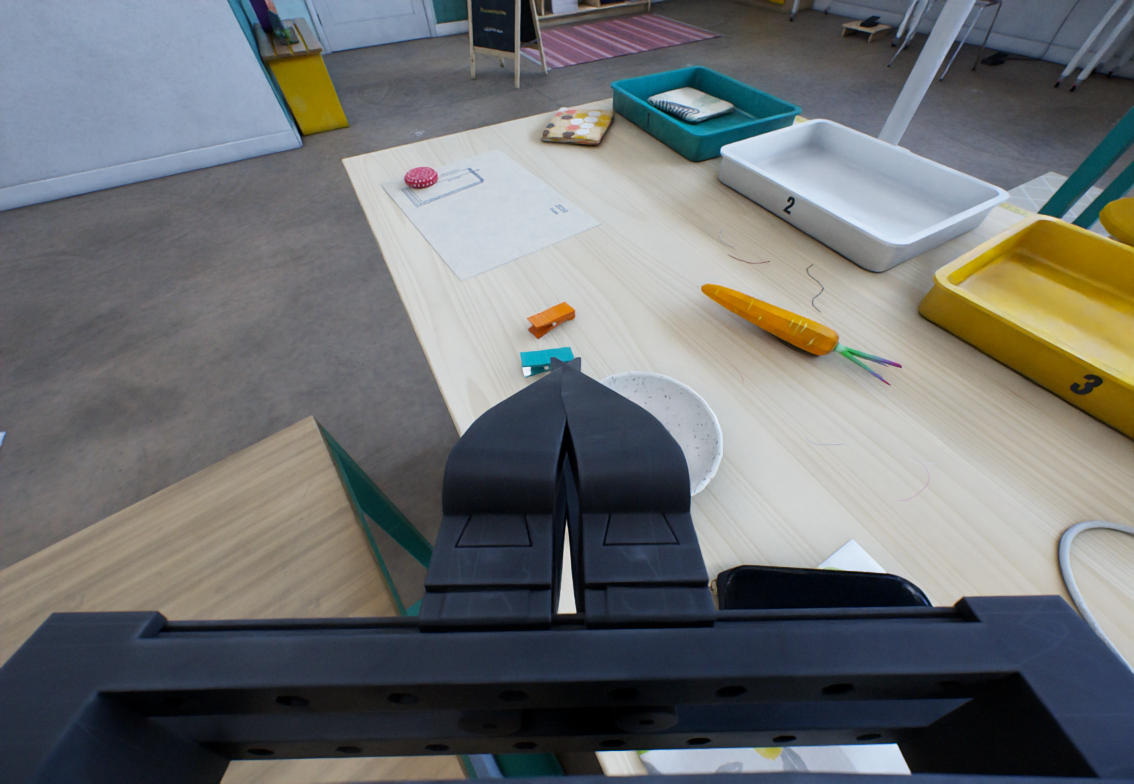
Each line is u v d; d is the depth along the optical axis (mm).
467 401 384
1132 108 1251
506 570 64
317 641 58
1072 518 304
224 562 341
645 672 55
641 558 66
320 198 2259
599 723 70
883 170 614
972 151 2432
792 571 262
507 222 575
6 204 2242
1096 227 1909
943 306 416
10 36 1910
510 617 60
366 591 325
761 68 3488
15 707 51
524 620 59
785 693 58
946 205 563
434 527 1112
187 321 1654
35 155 2185
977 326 398
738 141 680
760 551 295
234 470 394
